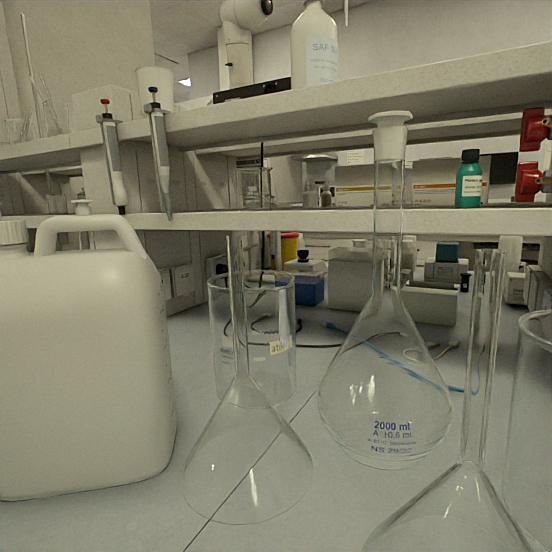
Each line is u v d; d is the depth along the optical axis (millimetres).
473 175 482
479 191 488
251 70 4426
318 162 4420
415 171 818
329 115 639
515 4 3248
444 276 1238
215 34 4441
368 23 3846
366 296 942
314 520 338
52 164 1212
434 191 807
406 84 481
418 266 3374
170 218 724
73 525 341
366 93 508
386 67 3849
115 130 744
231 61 1307
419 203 827
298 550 310
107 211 848
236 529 331
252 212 636
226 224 668
